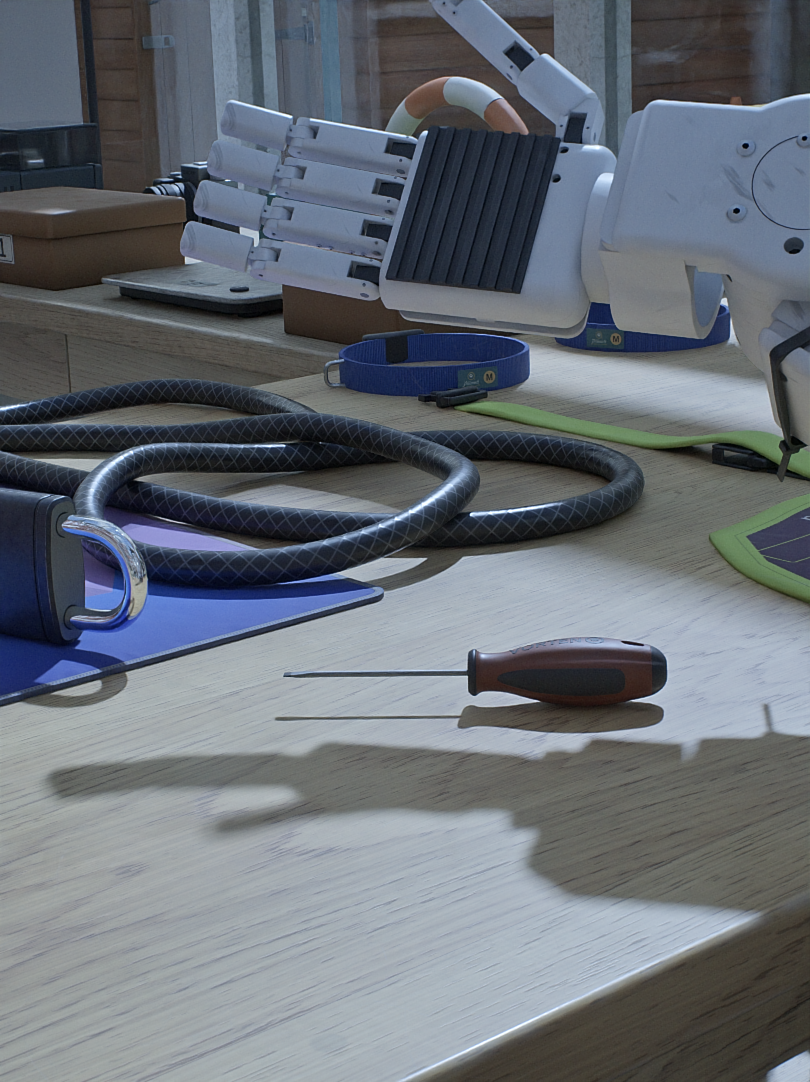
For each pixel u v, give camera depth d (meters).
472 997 0.568
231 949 0.601
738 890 0.627
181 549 0.957
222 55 2.937
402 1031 0.551
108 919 0.624
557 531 1.024
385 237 0.853
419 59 7.131
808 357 0.747
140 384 1.386
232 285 1.909
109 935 0.613
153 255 2.142
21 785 0.732
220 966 0.591
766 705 0.782
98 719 0.795
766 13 8.234
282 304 1.873
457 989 0.573
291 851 0.668
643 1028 0.581
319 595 0.935
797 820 0.677
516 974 0.580
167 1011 0.567
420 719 0.782
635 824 0.678
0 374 2.197
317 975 0.584
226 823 0.692
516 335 1.718
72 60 2.823
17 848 0.678
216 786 0.724
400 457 1.118
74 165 2.517
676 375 1.420
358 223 0.855
